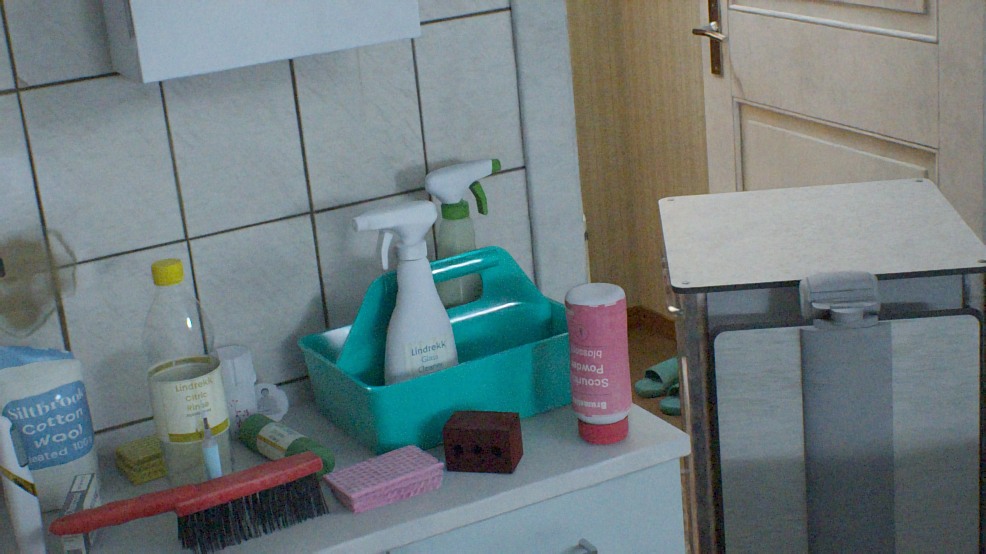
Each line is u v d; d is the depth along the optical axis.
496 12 1.891
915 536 2.047
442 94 1.882
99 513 1.471
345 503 1.593
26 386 1.624
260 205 1.808
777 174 3.089
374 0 1.669
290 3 1.627
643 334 4.383
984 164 2.505
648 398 3.931
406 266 1.695
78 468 1.655
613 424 1.675
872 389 1.967
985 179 2.513
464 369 1.703
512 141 1.943
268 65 1.772
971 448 2.002
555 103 1.941
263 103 1.780
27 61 1.648
